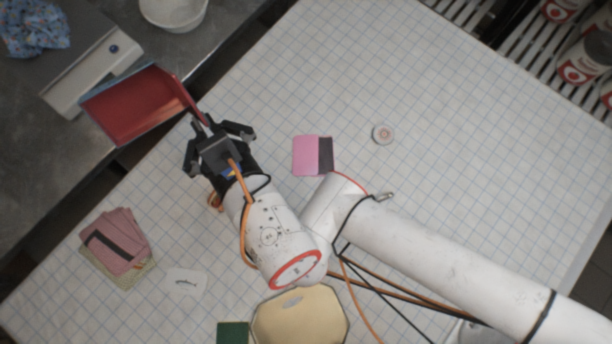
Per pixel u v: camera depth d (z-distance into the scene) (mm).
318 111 1056
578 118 1069
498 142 1043
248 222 449
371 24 1139
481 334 818
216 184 498
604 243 1870
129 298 909
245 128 554
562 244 969
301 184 997
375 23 1141
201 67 1104
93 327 889
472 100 1077
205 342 886
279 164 1011
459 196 998
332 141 1032
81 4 1047
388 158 1023
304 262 439
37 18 958
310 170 989
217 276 928
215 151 432
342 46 1116
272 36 1120
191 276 903
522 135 1051
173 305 907
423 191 1000
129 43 1033
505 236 972
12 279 1076
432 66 1104
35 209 962
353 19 1143
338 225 533
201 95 1529
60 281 916
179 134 1028
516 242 968
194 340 887
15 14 978
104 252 896
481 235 971
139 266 905
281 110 1054
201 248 946
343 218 526
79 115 1035
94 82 1000
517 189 1007
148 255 924
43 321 890
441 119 1058
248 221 450
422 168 1017
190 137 1026
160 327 893
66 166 995
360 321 907
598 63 1267
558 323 380
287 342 889
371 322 907
